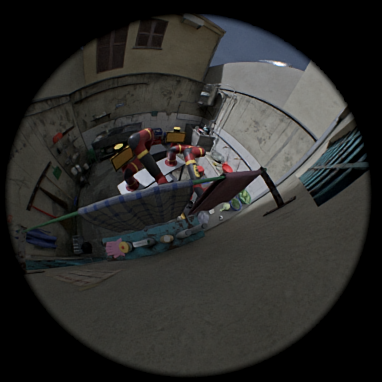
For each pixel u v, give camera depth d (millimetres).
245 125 1356
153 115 1846
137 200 107
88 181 1431
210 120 2264
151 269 198
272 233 109
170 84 1019
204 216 989
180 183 120
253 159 1572
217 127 2134
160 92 1198
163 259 315
